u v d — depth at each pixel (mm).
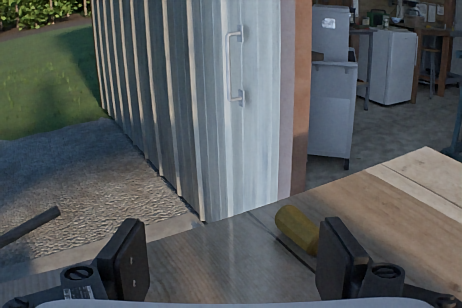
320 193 606
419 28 3569
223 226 533
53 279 426
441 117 3541
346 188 617
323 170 2535
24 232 1157
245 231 521
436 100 4116
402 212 543
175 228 1981
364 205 567
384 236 493
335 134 2466
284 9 977
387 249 467
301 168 1176
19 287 406
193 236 513
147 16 2008
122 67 2799
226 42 1186
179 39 1706
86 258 1744
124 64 2651
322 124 2463
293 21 960
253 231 520
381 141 2970
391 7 4021
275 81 1129
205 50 1502
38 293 97
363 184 627
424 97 4215
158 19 1887
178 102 1899
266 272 443
